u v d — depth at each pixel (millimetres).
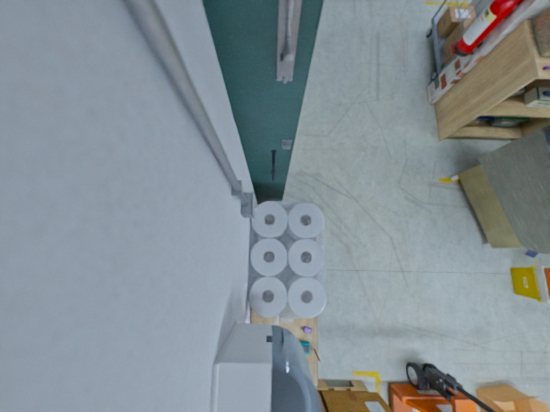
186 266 278
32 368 99
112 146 145
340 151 2134
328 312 1868
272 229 1052
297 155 2123
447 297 1899
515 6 1411
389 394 1761
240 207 735
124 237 159
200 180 323
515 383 1783
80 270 123
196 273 316
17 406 94
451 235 1996
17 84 91
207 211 362
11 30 89
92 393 134
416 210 2035
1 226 87
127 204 162
